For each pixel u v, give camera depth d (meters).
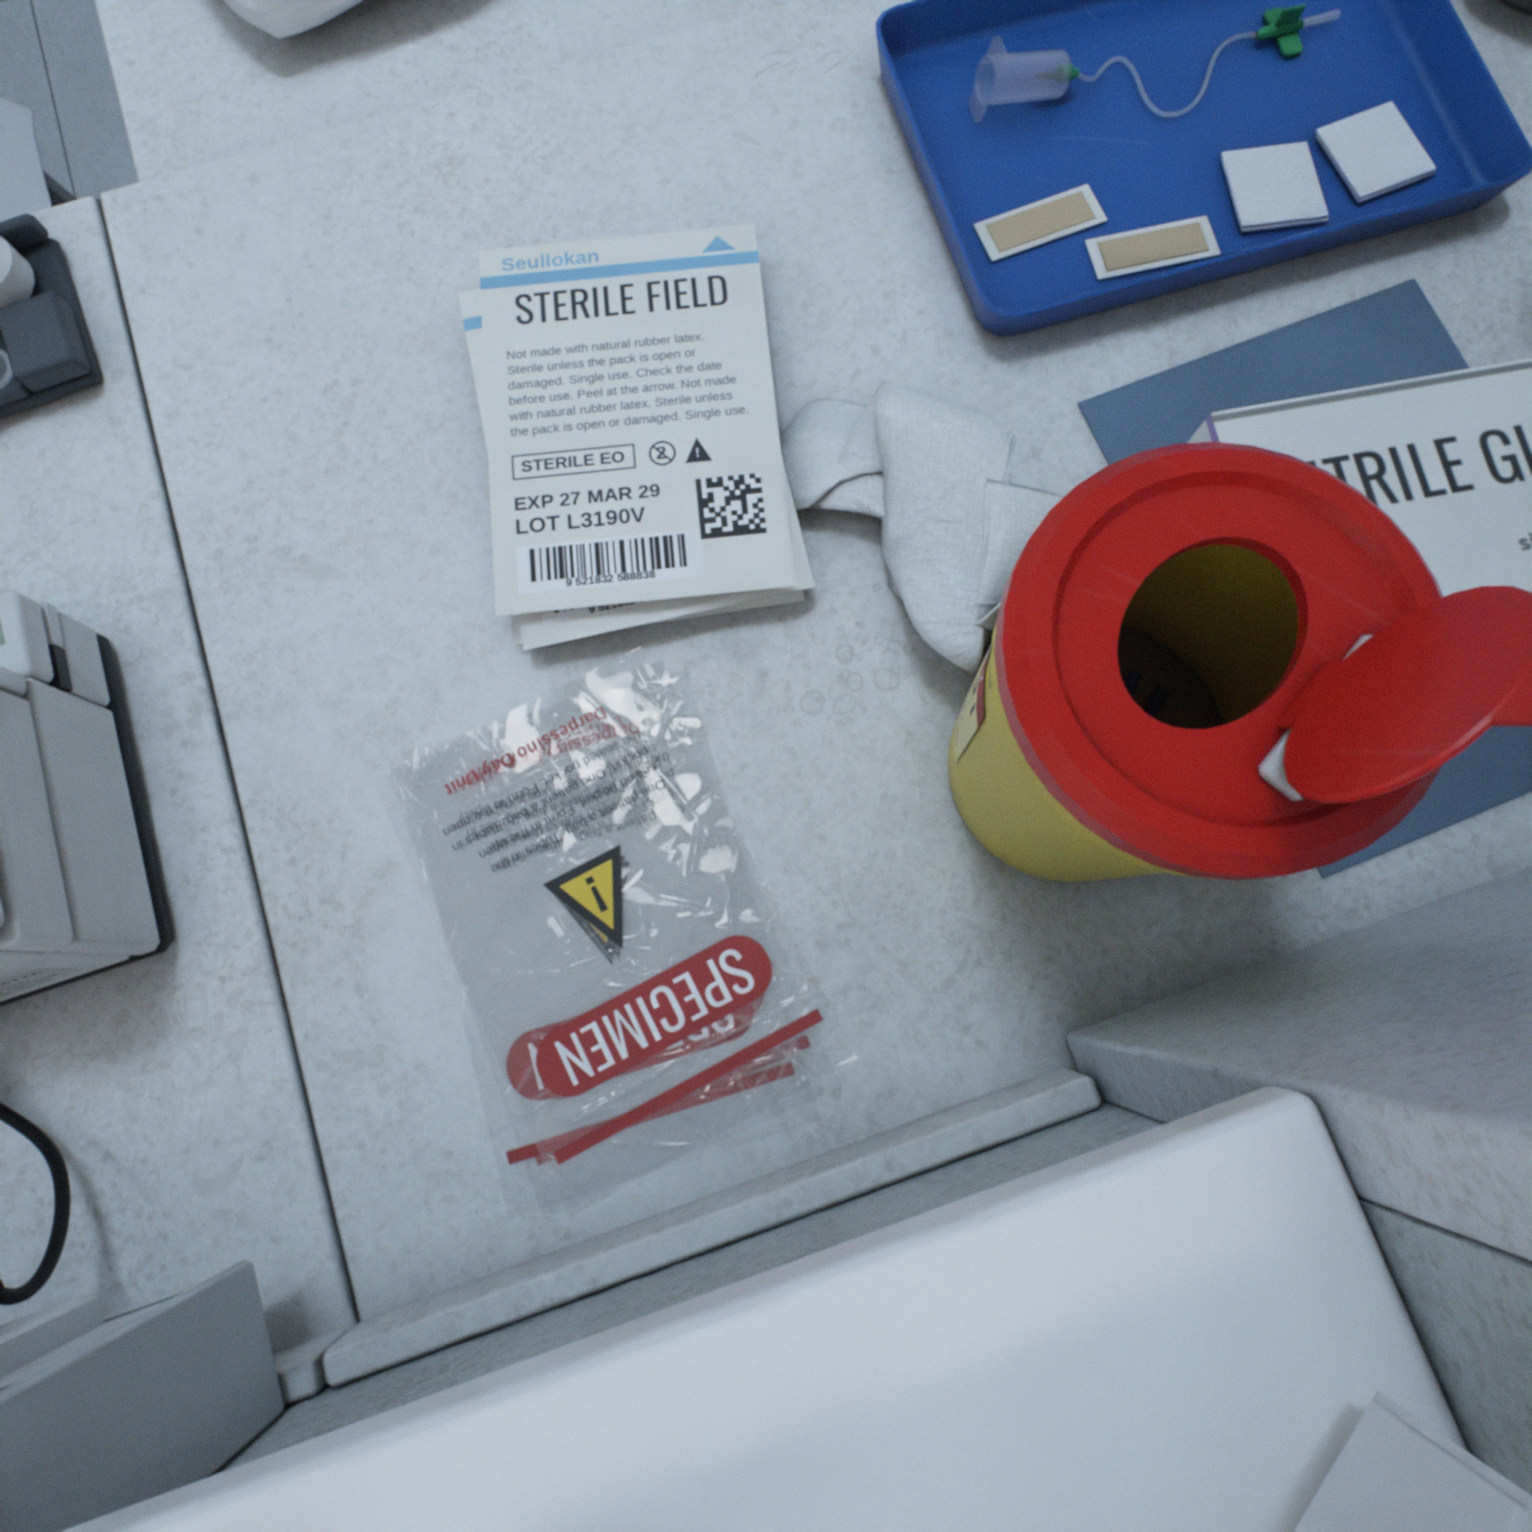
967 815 0.463
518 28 0.594
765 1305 0.233
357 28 0.595
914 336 0.538
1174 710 0.435
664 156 0.563
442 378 0.533
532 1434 0.227
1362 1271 0.234
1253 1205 0.237
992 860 0.477
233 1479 0.232
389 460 0.523
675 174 0.560
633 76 0.575
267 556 0.512
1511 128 0.532
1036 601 0.305
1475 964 0.313
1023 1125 0.414
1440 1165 0.205
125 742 0.480
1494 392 0.459
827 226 0.553
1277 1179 0.238
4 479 0.522
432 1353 0.401
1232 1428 0.227
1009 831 0.411
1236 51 0.573
